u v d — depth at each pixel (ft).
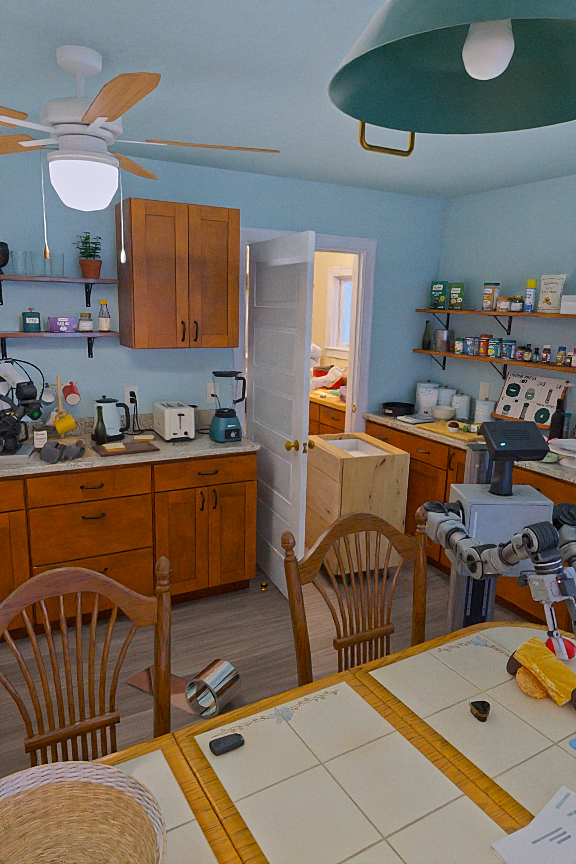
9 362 9.353
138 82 4.712
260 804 3.656
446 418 13.255
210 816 3.561
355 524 5.617
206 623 10.345
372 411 14.302
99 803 3.426
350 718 4.435
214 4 5.068
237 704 8.291
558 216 11.436
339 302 18.713
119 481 9.669
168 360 11.665
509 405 12.436
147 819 3.233
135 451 9.835
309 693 4.709
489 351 12.403
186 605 10.935
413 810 3.642
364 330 13.670
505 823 3.567
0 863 3.214
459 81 2.704
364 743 4.189
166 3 5.073
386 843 3.414
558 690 4.575
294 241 9.916
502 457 6.250
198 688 8.275
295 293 10.040
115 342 11.114
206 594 11.237
